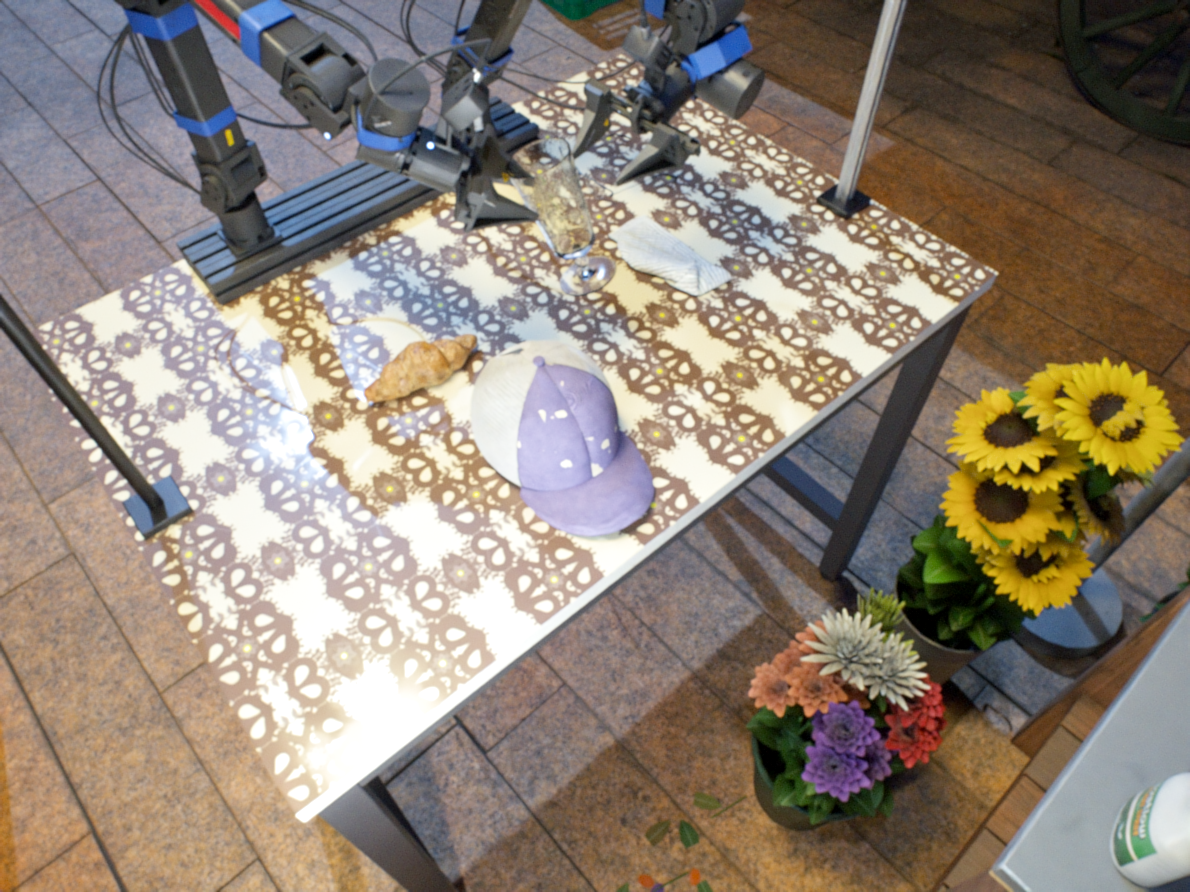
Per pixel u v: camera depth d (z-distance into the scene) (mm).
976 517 1176
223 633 873
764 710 1367
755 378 1068
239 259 1172
